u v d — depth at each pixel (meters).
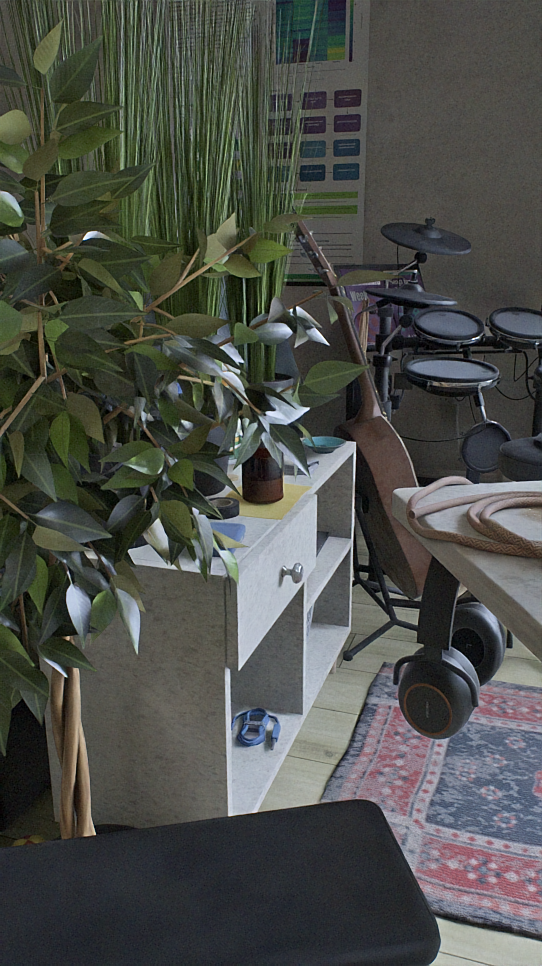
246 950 0.335
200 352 0.727
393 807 1.470
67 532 0.700
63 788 0.994
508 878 1.303
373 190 3.072
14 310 0.516
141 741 1.196
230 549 1.124
